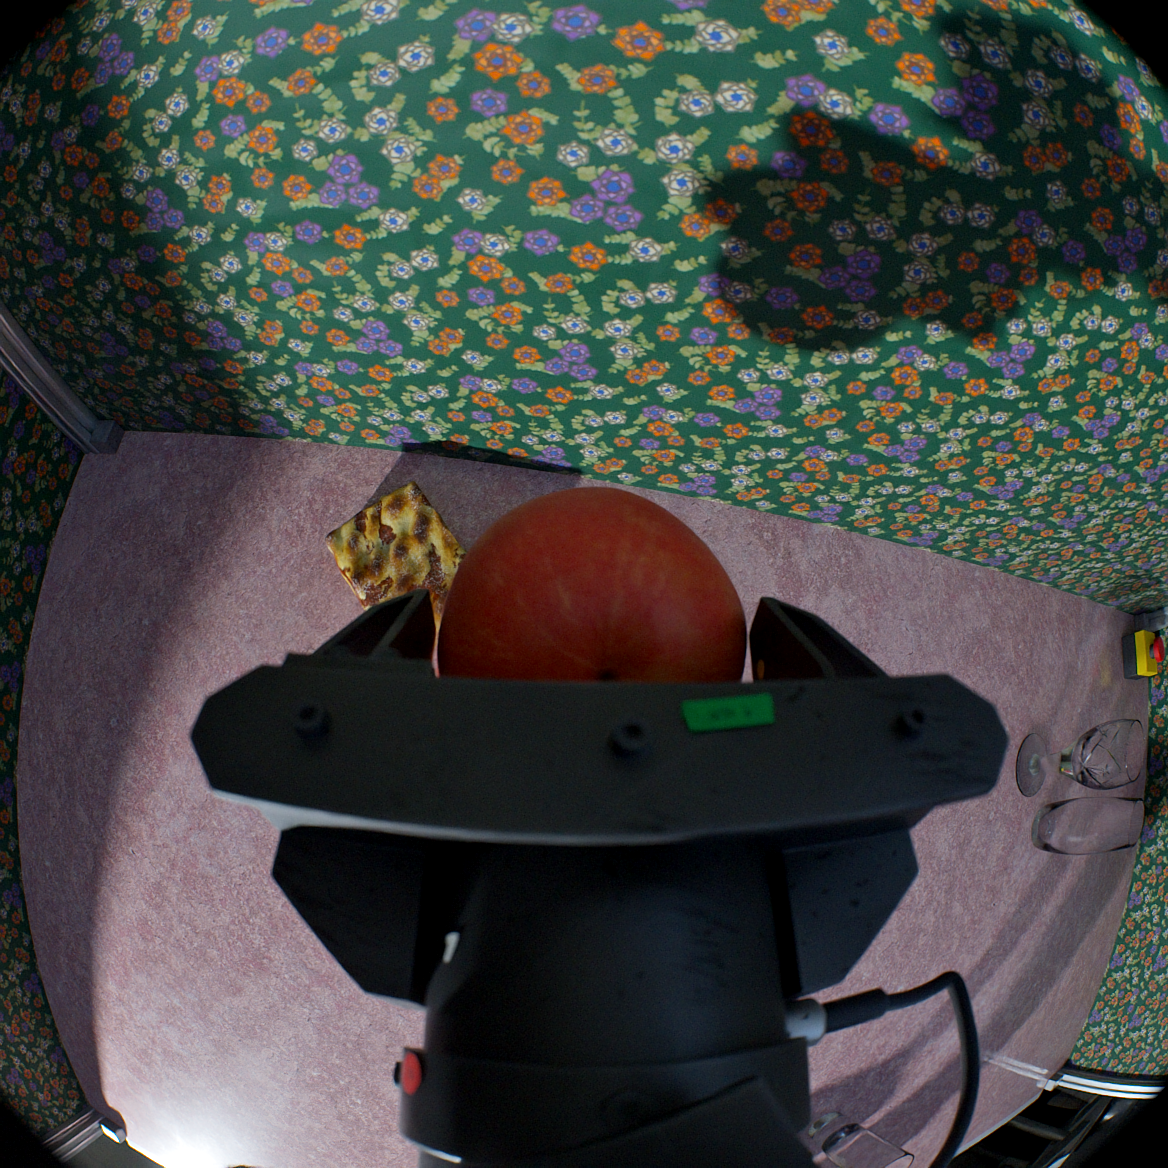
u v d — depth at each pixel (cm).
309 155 17.0
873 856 7.8
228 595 39.2
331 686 6.5
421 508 39.6
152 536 39.4
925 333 23.5
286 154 16.7
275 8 8.3
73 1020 21.3
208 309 26.7
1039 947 38.0
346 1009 31.0
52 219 14.4
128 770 33.4
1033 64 5.6
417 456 44.8
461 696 6.5
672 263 23.4
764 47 11.1
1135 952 31.4
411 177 19.1
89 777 32.2
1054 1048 31.8
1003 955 37.6
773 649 12.5
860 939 6.6
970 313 20.9
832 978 6.2
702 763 5.9
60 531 37.6
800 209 18.6
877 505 43.0
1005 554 46.7
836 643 11.8
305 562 41.0
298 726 5.7
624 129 16.3
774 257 21.7
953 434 31.2
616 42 12.1
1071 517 36.2
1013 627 49.2
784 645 11.8
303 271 24.7
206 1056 25.8
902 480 38.4
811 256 21.1
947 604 48.4
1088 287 15.0
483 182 19.5
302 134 15.7
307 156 17.0
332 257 23.8
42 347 26.2
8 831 26.0
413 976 6.4
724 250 22.0
